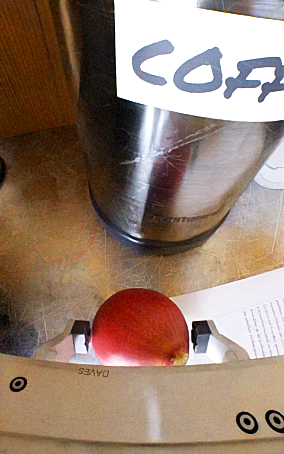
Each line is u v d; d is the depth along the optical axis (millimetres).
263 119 77
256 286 213
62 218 240
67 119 315
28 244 226
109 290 210
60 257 221
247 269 221
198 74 61
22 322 193
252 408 72
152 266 221
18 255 220
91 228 236
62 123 320
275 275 218
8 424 66
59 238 230
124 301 146
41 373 90
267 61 54
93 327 150
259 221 246
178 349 123
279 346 188
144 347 124
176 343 126
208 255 227
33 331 190
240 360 98
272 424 65
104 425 69
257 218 247
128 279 215
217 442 63
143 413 74
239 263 224
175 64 60
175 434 65
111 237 232
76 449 62
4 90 243
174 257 225
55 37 202
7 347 182
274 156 217
